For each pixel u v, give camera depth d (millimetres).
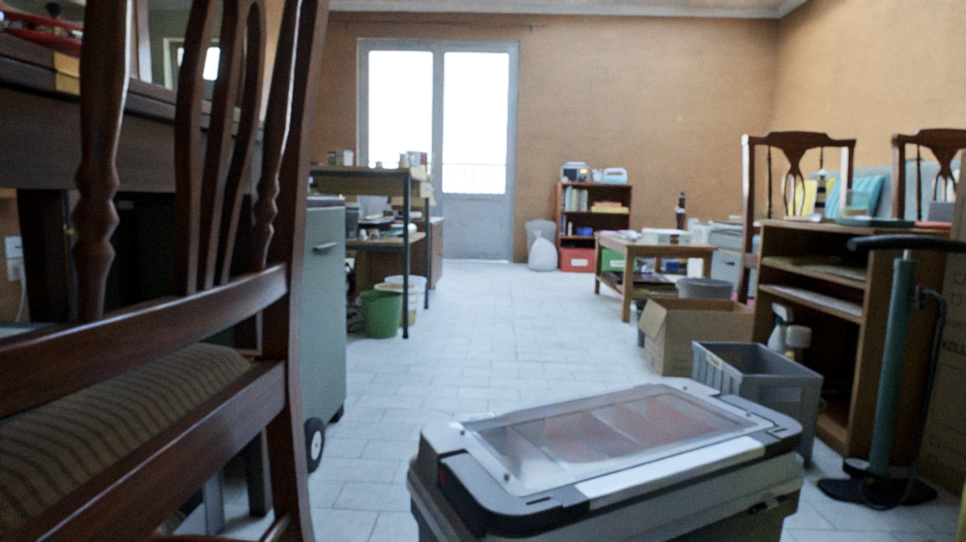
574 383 1764
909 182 2875
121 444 375
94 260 284
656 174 4910
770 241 1689
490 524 528
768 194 2153
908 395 1214
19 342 252
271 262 567
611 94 4830
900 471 1214
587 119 4867
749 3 4524
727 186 4900
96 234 283
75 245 283
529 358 2032
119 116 281
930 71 2987
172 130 667
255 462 960
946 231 1161
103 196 282
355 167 2151
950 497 1105
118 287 1084
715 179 4896
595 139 4888
